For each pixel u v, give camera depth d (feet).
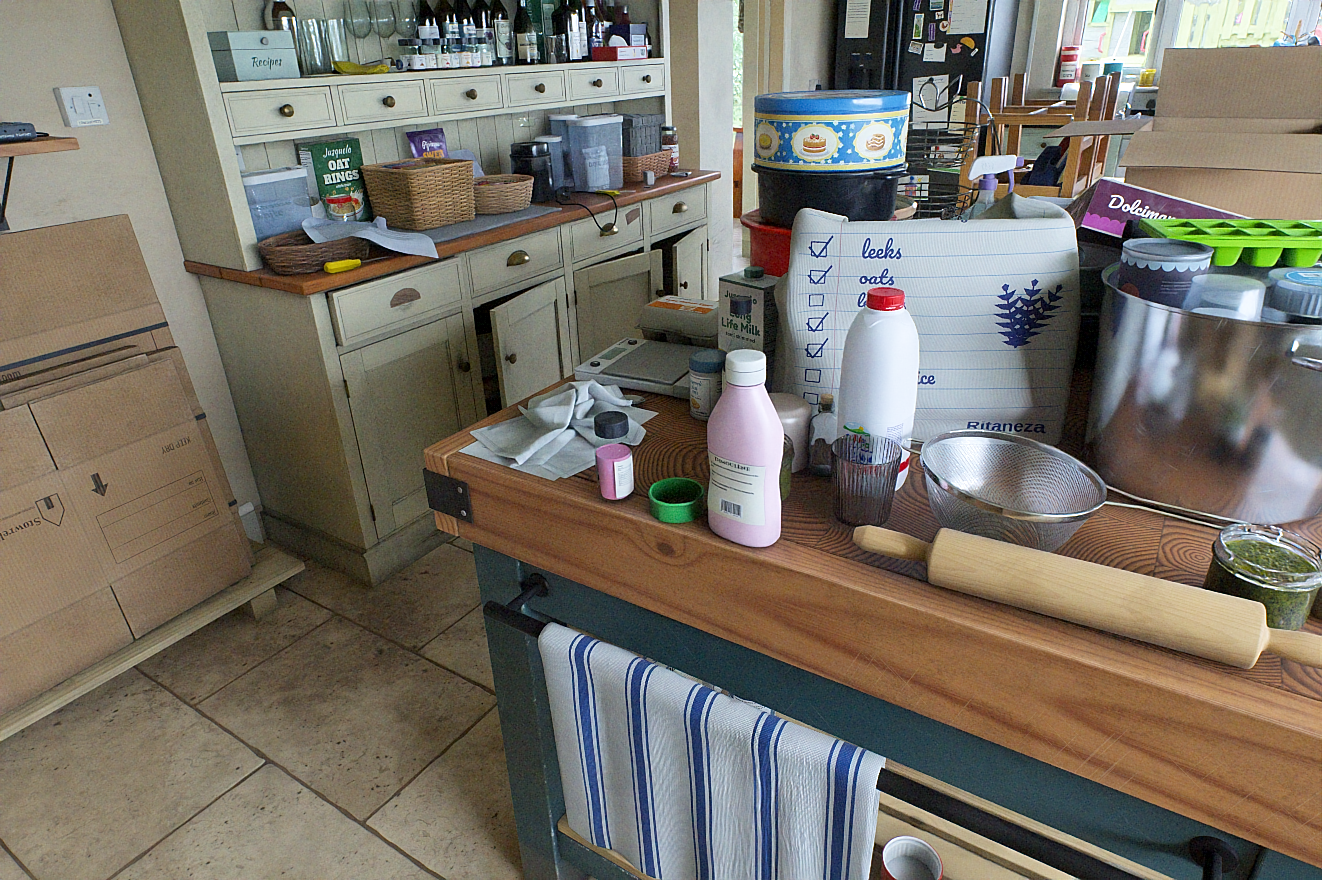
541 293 8.781
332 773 5.762
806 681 3.078
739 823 3.120
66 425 6.141
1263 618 2.160
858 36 16.563
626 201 9.703
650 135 10.731
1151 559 2.714
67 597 6.238
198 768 5.843
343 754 5.916
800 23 16.179
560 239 9.016
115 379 6.399
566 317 9.363
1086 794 2.596
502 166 10.258
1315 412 2.641
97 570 6.391
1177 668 2.250
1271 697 2.141
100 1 6.409
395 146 8.886
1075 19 16.771
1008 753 2.701
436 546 8.336
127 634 6.612
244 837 5.309
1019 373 3.365
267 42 6.652
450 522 3.746
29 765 5.919
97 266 6.613
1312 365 2.477
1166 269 2.881
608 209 9.455
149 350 7.002
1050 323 3.297
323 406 7.105
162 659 6.922
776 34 15.756
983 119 10.480
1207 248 2.920
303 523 8.114
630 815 3.497
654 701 3.123
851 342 2.958
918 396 3.394
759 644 2.959
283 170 7.183
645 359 4.362
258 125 6.660
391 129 8.800
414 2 8.711
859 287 3.272
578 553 3.329
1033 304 3.246
